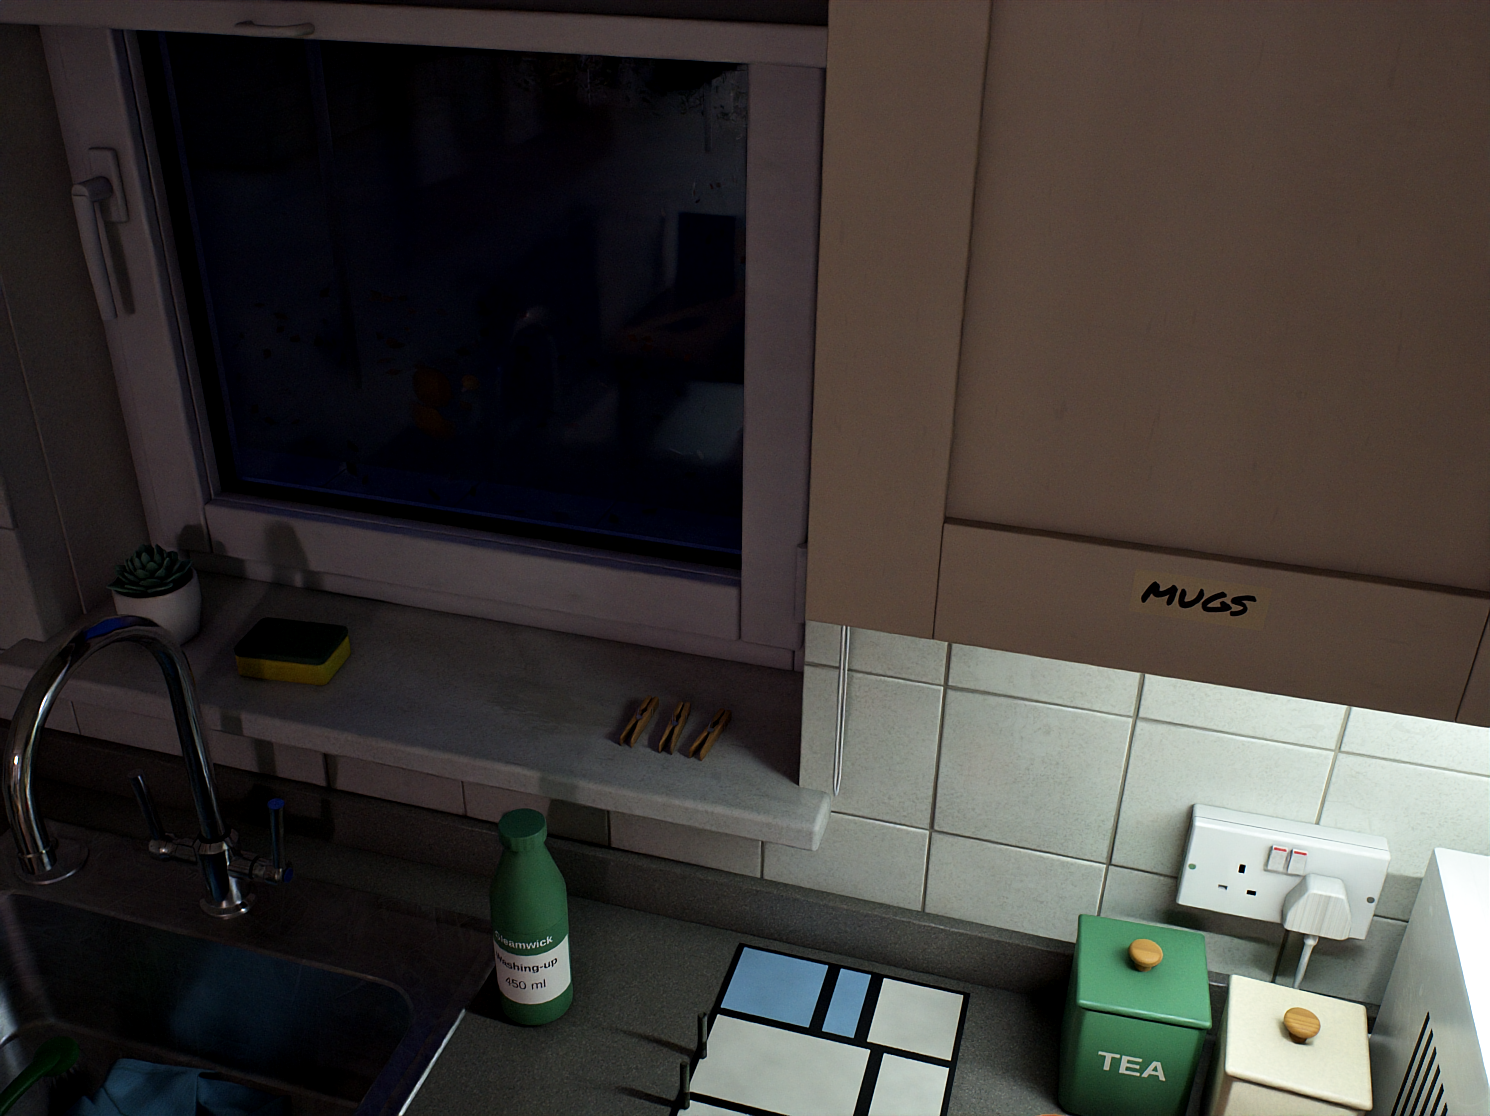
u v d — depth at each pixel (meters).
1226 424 0.630
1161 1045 1.044
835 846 1.219
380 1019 1.239
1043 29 0.575
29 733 1.007
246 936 1.264
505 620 1.433
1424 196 0.563
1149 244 0.603
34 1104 1.288
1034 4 0.571
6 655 1.368
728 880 1.256
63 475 1.380
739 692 1.327
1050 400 0.648
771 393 1.201
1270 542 0.650
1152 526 0.663
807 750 1.178
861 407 0.669
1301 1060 0.994
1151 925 1.115
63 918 1.311
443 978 1.222
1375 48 0.543
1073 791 1.121
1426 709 0.658
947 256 0.623
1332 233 0.579
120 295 1.353
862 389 0.664
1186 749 1.073
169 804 1.429
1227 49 0.558
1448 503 0.618
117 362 1.421
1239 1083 0.989
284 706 1.297
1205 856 1.080
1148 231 0.600
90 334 1.388
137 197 1.294
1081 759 1.104
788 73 1.070
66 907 1.303
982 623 0.706
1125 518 0.665
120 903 1.300
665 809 1.189
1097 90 0.580
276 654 1.318
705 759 1.232
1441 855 0.982
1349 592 0.642
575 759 1.230
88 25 1.022
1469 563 0.627
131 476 1.479
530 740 1.254
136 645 1.380
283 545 1.443
